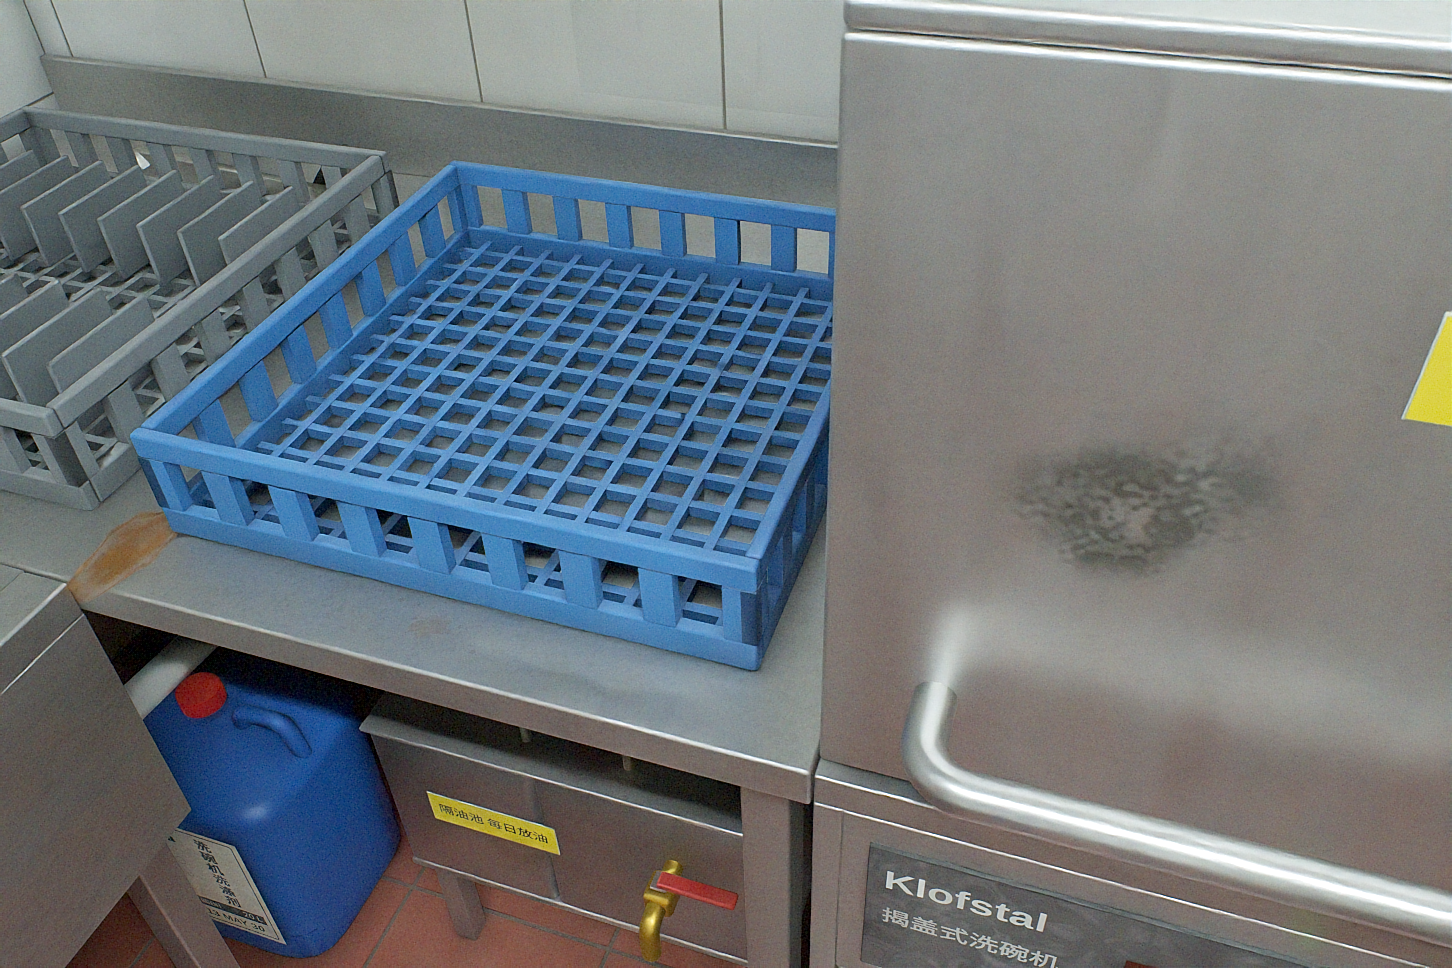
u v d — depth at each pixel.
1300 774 0.615
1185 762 0.638
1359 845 0.634
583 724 0.804
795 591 0.880
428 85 1.380
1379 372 0.466
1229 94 0.421
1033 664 0.630
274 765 1.418
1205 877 0.579
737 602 0.780
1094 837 0.591
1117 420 0.519
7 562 0.933
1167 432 0.515
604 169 1.356
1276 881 0.568
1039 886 0.747
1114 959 0.762
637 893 1.323
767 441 0.998
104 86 1.527
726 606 0.786
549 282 1.215
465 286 1.214
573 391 1.088
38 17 1.510
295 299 1.036
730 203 1.158
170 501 0.927
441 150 1.414
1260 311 0.467
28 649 0.890
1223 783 0.638
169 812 1.076
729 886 1.247
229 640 0.891
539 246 1.268
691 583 0.870
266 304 1.132
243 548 0.936
